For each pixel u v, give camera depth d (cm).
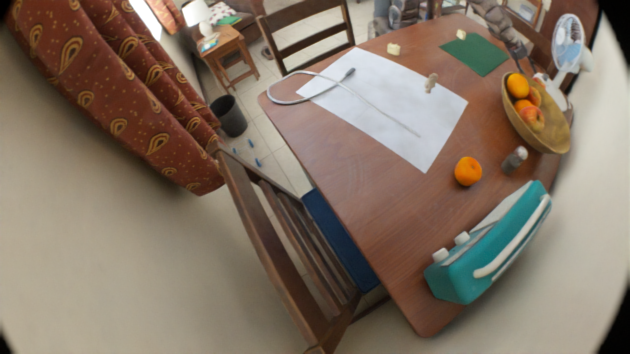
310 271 40.8
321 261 51.4
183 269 40.2
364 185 43.8
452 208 37.1
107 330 14.1
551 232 21.0
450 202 37.7
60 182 17.8
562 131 27.5
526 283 18.9
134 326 19.0
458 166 37.1
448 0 187.6
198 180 49.8
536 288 15.3
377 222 39.9
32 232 9.4
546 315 9.2
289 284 27.1
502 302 21.3
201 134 51.6
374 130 48.9
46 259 10.4
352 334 68.0
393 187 42.1
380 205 41.2
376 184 43.3
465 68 51.9
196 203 66.1
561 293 8.9
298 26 225.0
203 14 127.1
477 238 24.4
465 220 35.3
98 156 29.8
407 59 57.8
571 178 22.2
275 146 148.2
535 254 22.2
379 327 58.2
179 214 52.3
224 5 189.8
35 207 11.2
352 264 63.8
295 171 136.2
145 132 32.6
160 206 45.4
